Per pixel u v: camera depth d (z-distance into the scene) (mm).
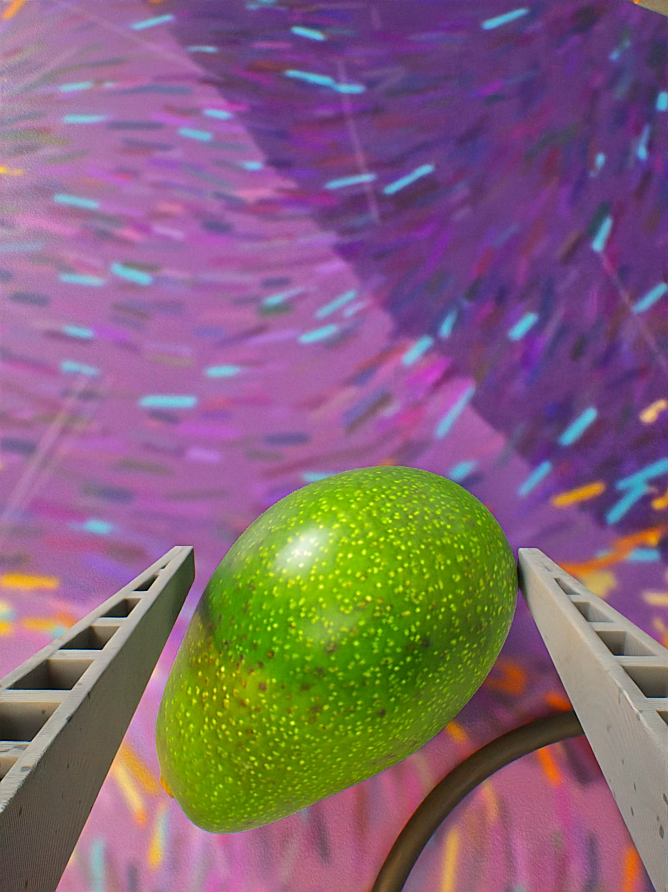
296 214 223
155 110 232
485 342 213
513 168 233
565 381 210
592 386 210
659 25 257
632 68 250
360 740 131
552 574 136
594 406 208
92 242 215
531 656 185
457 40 249
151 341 206
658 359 214
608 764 98
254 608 133
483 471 200
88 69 236
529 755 177
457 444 202
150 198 222
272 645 129
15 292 209
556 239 226
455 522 137
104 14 244
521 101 243
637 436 206
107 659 102
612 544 195
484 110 240
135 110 232
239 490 194
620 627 113
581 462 202
